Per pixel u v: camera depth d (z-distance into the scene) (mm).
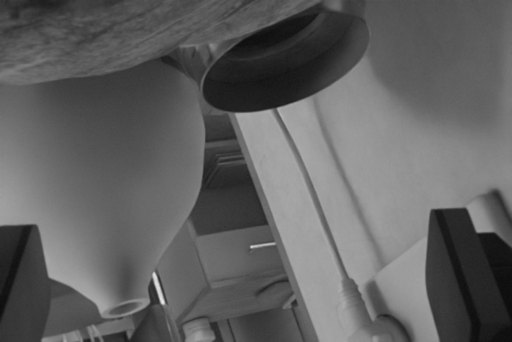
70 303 1952
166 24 203
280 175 594
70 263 374
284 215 596
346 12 314
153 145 371
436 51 448
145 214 374
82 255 371
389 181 493
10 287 163
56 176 357
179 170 383
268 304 2619
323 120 542
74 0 186
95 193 361
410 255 469
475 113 429
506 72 409
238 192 2823
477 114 428
